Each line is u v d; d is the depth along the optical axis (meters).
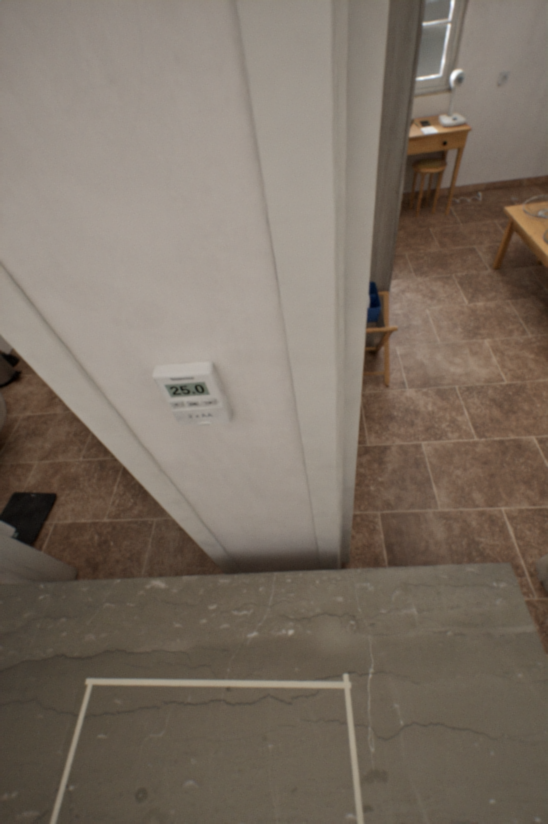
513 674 0.876
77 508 2.142
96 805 0.824
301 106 0.292
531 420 2.132
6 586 1.160
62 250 0.404
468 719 0.837
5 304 0.448
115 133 0.318
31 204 0.366
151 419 0.653
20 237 0.393
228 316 0.471
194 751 0.861
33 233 0.390
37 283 0.438
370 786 0.790
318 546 1.158
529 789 0.759
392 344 2.663
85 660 1.005
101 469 2.293
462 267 3.139
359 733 0.845
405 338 2.685
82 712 0.933
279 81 0.280
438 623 0.958
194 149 0.327
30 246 0.401
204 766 0.842
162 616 1.050
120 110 0.306
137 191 0.355
